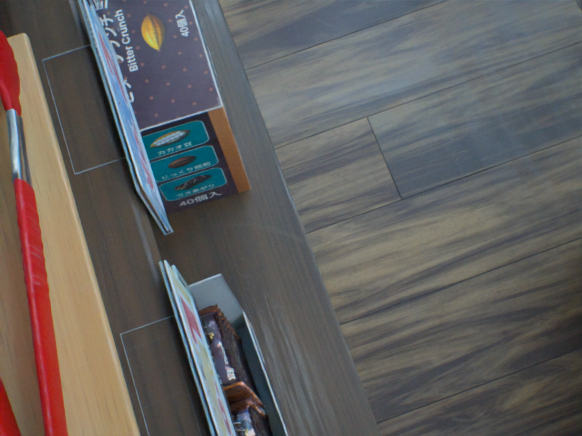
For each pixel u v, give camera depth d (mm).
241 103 875
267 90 1390
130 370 340
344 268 1287
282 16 1432
